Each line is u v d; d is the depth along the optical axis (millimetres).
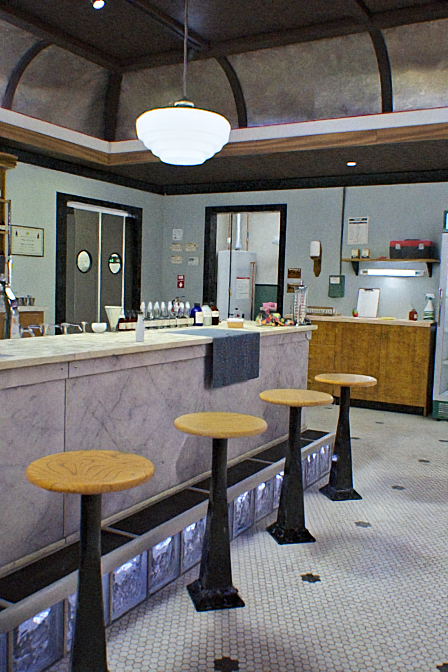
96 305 7006
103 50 5327
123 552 2249
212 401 3158
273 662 2042
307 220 6956
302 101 5417
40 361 2078
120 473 1706
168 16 4589
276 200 7125
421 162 5800
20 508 2100
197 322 3706
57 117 5872
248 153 5661
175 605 2382
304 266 7003
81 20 4723
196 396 3022
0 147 5625
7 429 2029
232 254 8742
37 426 2141
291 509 3015
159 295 7942
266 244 9084
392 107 5077
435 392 5823
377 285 6613
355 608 2402
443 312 5749
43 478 1642
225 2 4343
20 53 5153
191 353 2934
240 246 8935
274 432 3836
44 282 6241
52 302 6354
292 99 5454
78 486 1598
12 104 5420
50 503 2220
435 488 3886
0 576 2025
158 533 2433
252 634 2201
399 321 6077
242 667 2010
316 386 6554
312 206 6918
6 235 5795
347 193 6717
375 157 5643
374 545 2996
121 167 6550
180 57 5262
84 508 1753
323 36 4724
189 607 2370
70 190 6466
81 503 1760
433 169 6119
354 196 6682
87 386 2346
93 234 6887
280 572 2683
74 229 6626
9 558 2073
